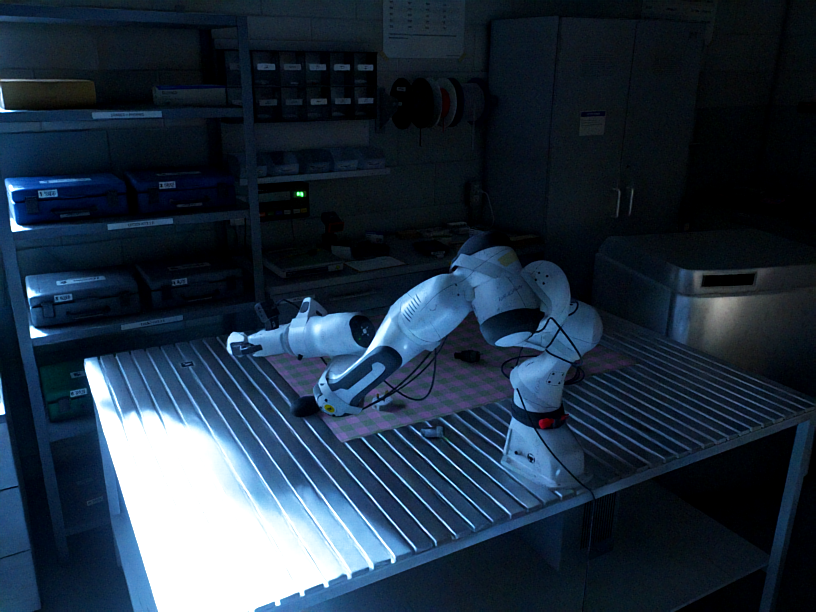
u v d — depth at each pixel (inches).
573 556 83.17
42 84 82.19
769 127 176.25
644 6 145.29
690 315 100.31
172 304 97.53
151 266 101.59
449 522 56.53
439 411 74.30
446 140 130.08
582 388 80.05
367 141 121.18
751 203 161.83
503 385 80.40
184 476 62.41
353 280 105.57
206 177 95.09
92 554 98.69
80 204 88.00
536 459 62.49
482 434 69.88
